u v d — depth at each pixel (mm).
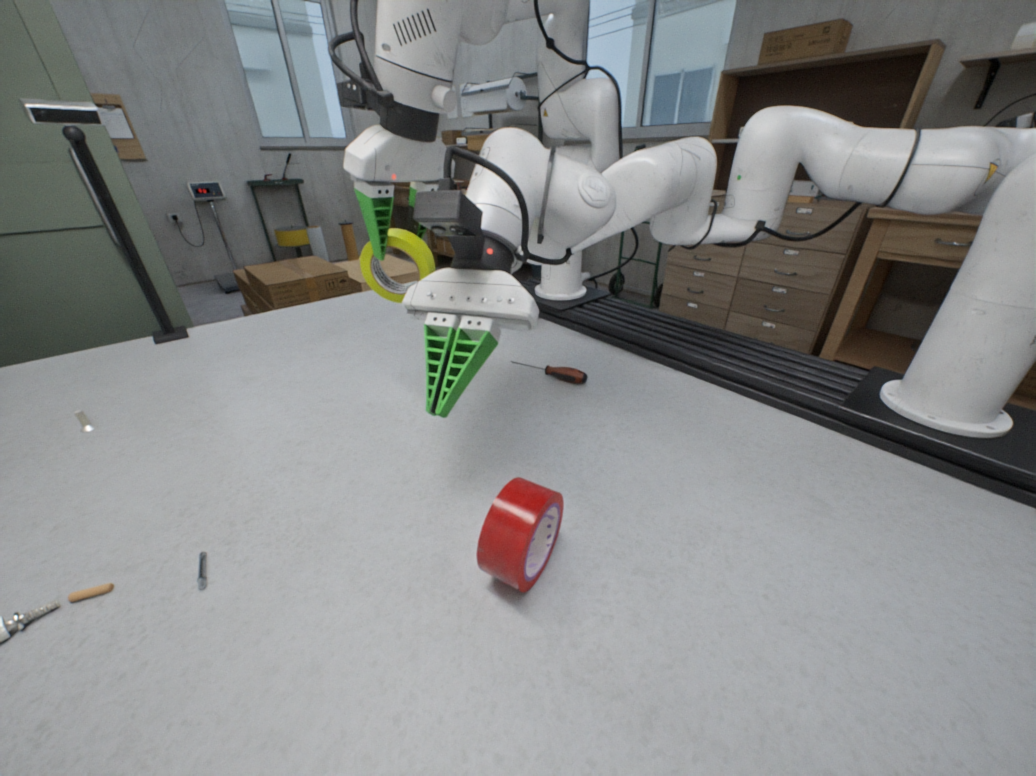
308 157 4260
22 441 569
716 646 323
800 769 258
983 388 464
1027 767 258
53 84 869
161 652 324
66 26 2983
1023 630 331
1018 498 448
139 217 1028
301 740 274
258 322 967
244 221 4100
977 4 1768
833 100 2200
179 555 403
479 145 3889
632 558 394
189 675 309
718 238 611
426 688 300
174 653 323
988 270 433
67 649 327
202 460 529
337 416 614
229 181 3910
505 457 527
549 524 390
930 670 306
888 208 1723
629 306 924
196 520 441
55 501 468
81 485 491
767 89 2399
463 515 443
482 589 367
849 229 1978
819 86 2224
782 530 421
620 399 647
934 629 332
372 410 628
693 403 634
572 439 558
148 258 1067
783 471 498
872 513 439
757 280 2367
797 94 2304
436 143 448
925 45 1772
